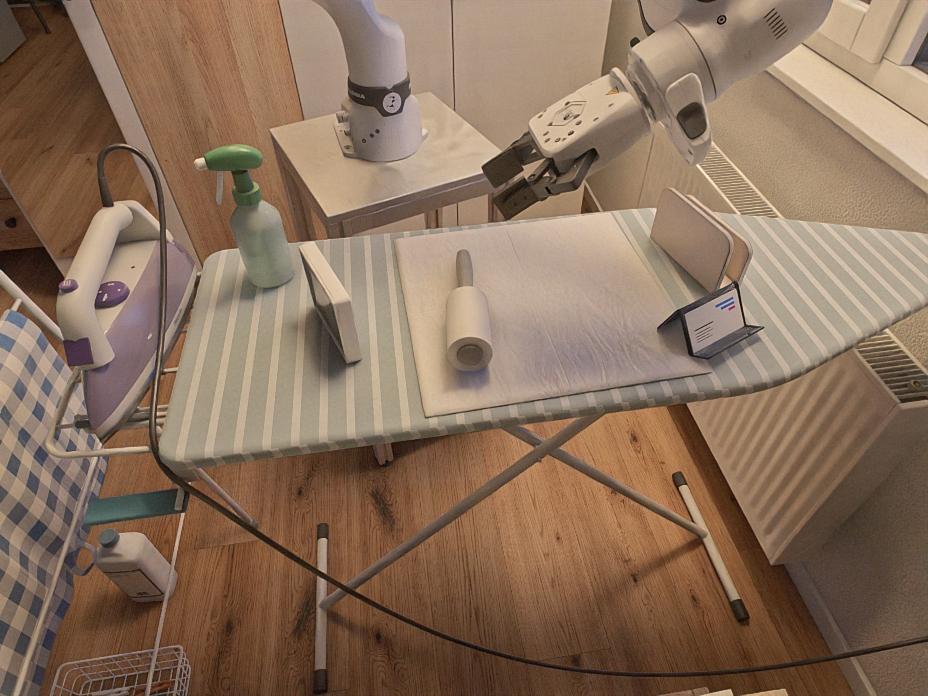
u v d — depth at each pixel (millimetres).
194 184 1878
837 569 1259
